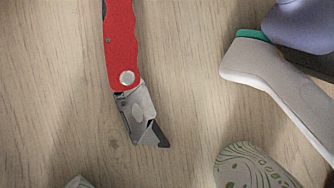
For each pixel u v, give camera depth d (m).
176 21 0.210
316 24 0.133
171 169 0.206
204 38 0.214
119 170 0.198
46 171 0.188
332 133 0.112
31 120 0.187
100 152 0.196
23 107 0.186
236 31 0.220
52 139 0.189
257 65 0.170
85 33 0.196
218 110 0.215
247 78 0.172
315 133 0.117
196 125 0.211
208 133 0.213
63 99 0.192
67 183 0.189
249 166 0.177
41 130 0.188
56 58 0.192
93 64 0.197
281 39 0.162
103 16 0.191
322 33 0.130
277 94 0.147
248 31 0.195
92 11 0.198
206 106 0.213
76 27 0.195
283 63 0.161
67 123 0.192
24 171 0.185
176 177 0.207
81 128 0.194
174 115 0.208
